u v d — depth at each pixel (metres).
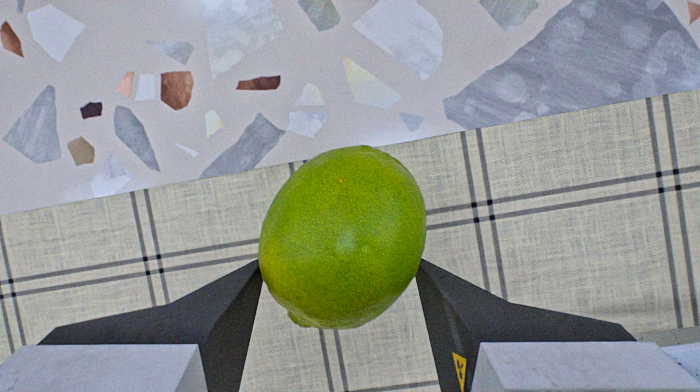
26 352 0.069
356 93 0.148
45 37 0.157
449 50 0.145
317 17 0.148
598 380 0.063
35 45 0.157
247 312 0.108
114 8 0.154
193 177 0.155
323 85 0.149
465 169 0.147
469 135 0.146
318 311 0.102
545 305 0.148
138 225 0.159
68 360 0.067
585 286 0.146
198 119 0.154
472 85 0.145
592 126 0.143
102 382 0.062
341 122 0.149
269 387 0.158
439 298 0.100
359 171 0.103
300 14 0.148
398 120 0.148
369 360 0.154
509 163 0.146
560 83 0.142
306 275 0.098
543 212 0.146
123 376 0.064
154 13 0.153
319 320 0.105
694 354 0.130
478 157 0.147
